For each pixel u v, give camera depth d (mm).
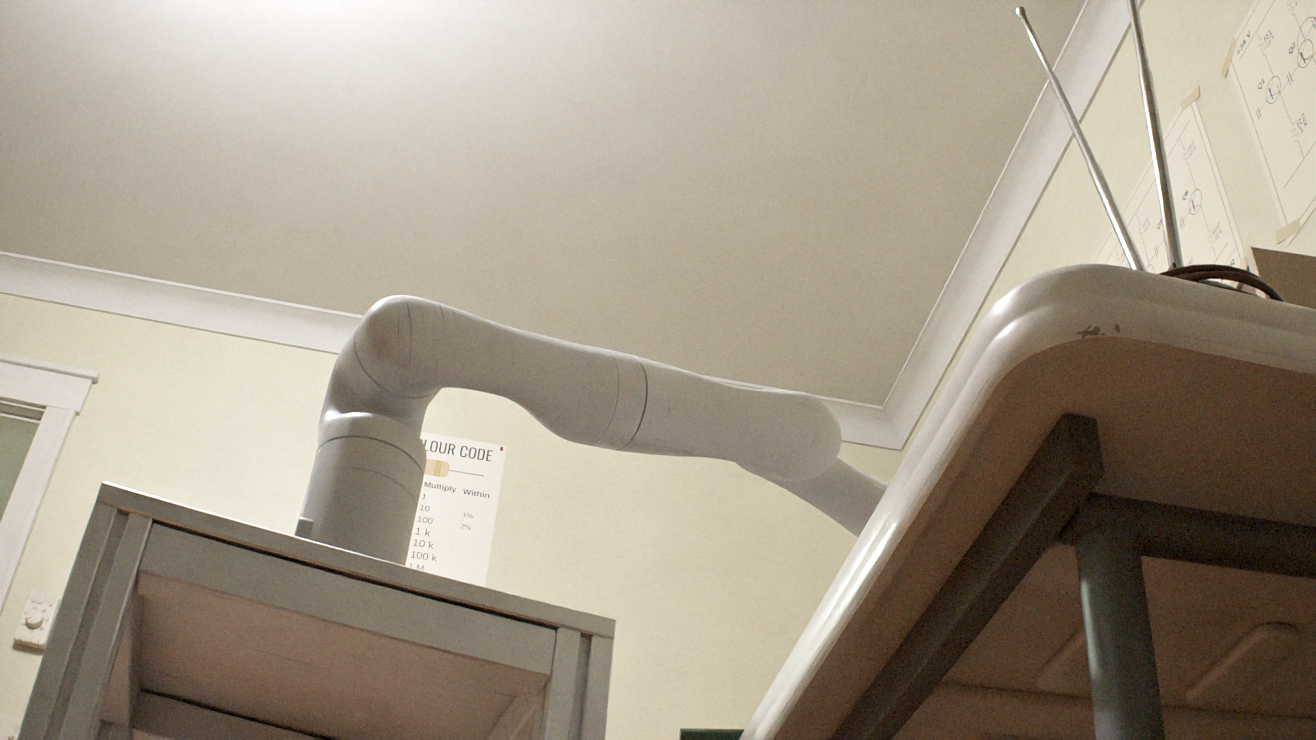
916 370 3280
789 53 2584
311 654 948
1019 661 802
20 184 2953
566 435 1225
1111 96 2438
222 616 832
